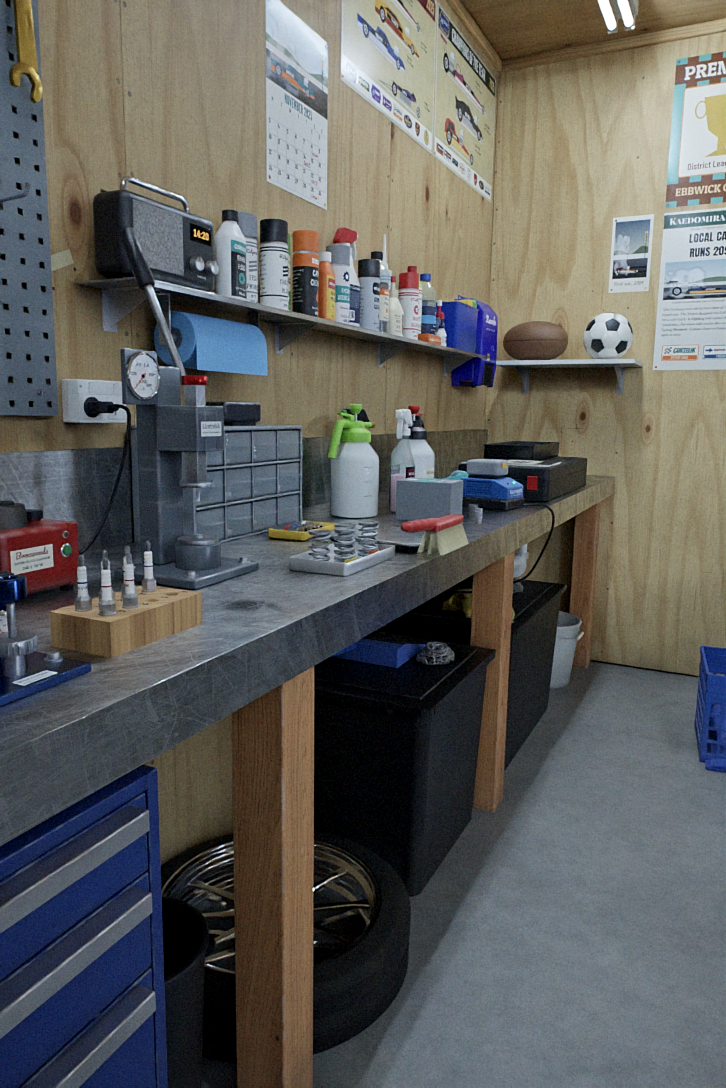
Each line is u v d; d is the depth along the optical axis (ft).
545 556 11.619
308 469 6.973
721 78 9.734
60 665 2.539
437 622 7.716
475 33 9.799
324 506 7.072
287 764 3.613
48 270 4.258
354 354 7.734
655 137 10.161
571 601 11.163
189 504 4.780
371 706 5.700
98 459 4.696
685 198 10.104
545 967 5.172
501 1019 4.723
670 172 10.138
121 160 4.747
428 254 9.213
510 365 10.698
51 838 2.396
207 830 6.181
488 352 10.284
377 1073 4.325
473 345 9.596
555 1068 4.376
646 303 10.499
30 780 2.055
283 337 6.441
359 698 5.680
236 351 5.272
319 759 6.007
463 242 10.245
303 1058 4.035
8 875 2.273
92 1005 2.625
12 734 2.080
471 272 10.629
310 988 4.036
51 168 4.291
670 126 10.066
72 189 4.433
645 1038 4.596
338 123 7.055
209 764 6.127
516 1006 4.828
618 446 10.927
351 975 4.489
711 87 9.796
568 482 8.477
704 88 9.831
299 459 5.855
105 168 4.638
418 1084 4.259
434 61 8.860
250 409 5.420
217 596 3.636
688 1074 4.349
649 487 10.823
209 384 5.708
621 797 7.480
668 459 10.661
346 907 5.250
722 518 10.467
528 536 6.728
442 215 9.502
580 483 9.112
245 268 5.359
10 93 3.952
